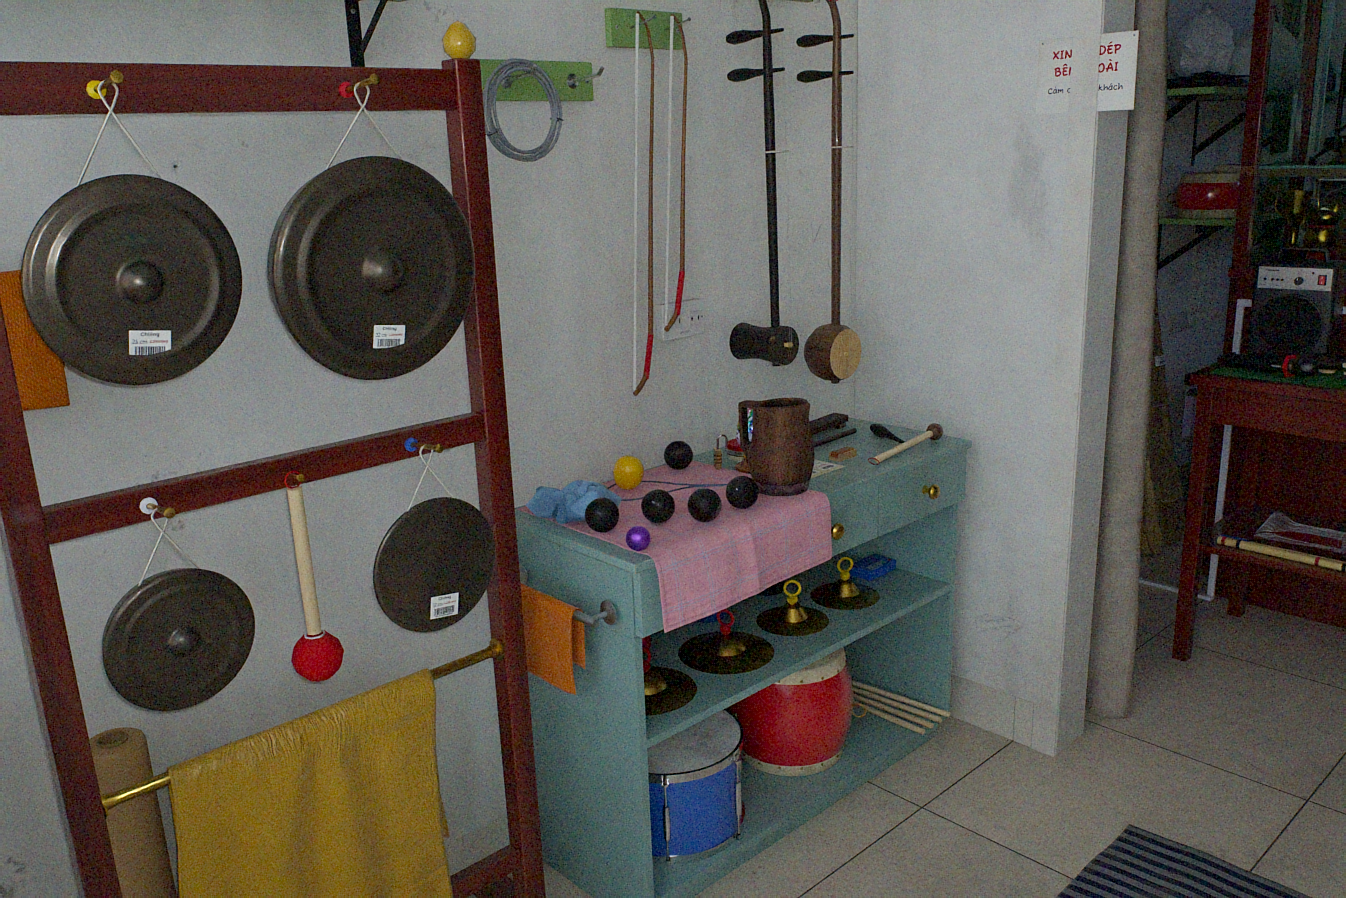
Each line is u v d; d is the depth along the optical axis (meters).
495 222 1.968
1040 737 2.587
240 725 1.796
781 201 2.480
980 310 2.472
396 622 1.666
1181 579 2.962
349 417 1.837
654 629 1.858
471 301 1.718
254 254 1.679
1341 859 2.161
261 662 1.803
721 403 2.459
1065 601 2.468
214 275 1.378
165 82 1.351
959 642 2.710
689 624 2.386
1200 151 3.936
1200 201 3.681
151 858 1.621
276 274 1.438
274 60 1.648
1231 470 3.288
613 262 2.173
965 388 2.544
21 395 1.425
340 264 1.491
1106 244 2.303
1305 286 2.822
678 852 2.115
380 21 1.753
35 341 1.425
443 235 1.591
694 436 2.417
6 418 1.287
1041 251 2.332
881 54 2.522
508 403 2.057
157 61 1.535
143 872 1.615
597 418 2.215
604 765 2.008
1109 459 2.558
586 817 2.094
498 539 1.820
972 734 2.684
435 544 1.681
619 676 1.912
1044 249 2.326
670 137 2.156
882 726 2.589
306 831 1.666
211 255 1.369
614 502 2.049
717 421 2.460
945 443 2.437
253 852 1.609
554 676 1.938
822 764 2.395
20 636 1.541
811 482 2.193
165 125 1.558
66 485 1.550
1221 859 2.175
